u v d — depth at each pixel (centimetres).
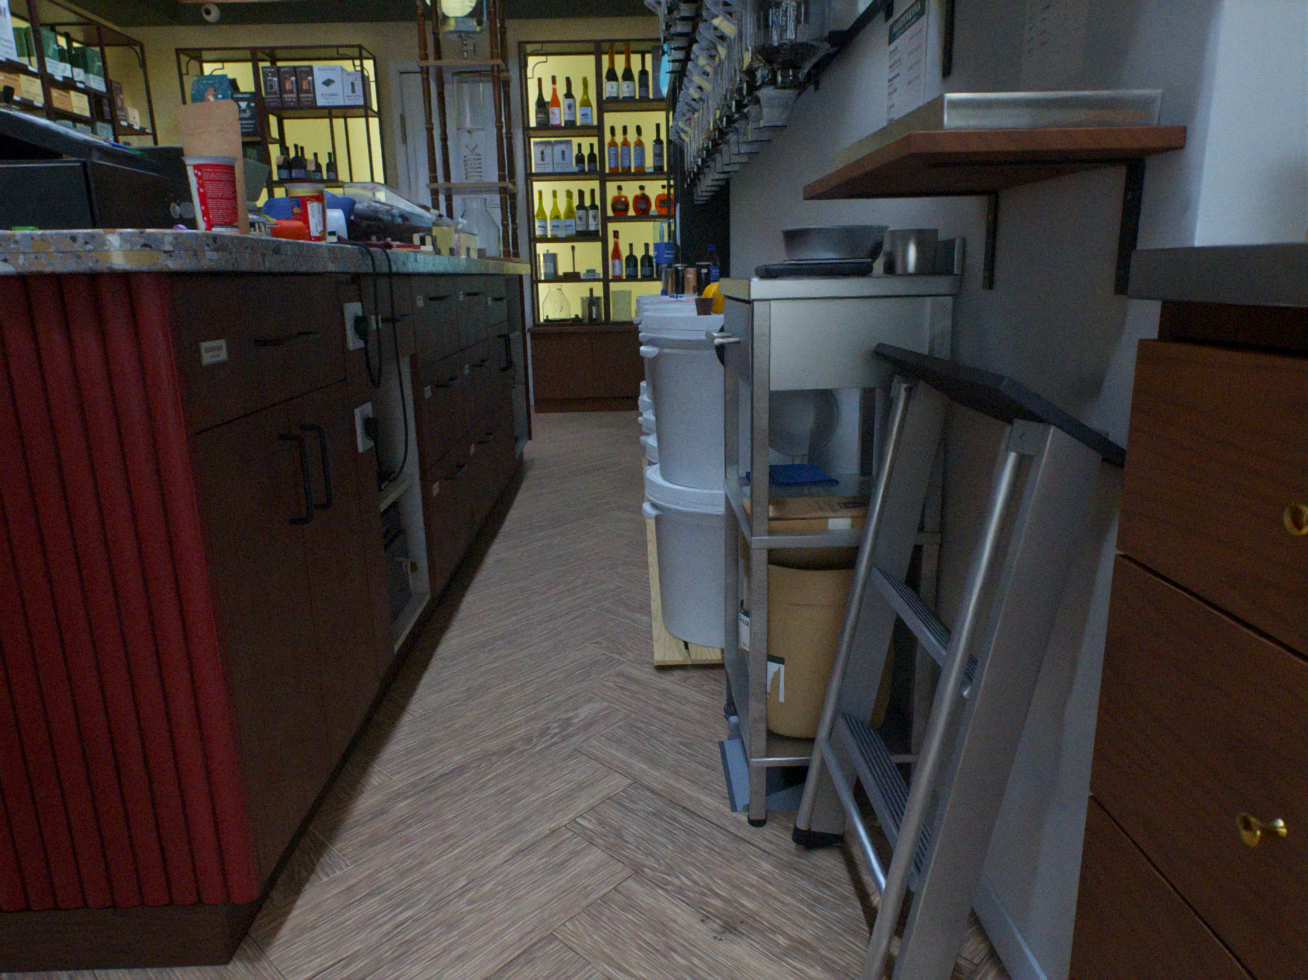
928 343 126.5
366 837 142.1
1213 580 64.2
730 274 407.2
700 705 182.9
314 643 136.7
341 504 150.9
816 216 216.7
